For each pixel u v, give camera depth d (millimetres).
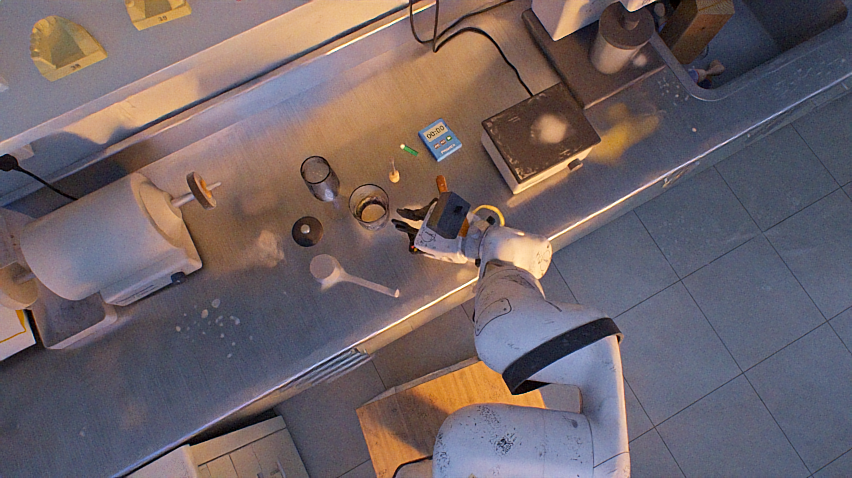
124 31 595
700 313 1920
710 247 1983
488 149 1079
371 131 1129
